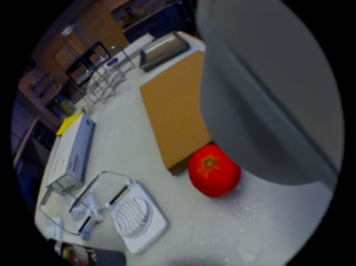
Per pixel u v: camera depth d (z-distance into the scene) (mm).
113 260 162
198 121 249
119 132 392
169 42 680
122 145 352
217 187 151
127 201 213
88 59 2072
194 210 194
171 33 698
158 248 179
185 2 1228
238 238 148
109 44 3678
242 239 145
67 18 2590
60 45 3018
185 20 1718
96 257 142
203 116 64
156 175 257
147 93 387
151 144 308
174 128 264
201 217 184
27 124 2612
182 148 231
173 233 185
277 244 121
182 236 178
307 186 140
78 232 221
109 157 349
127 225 198
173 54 527
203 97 57
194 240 168
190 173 175
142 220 188
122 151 339
